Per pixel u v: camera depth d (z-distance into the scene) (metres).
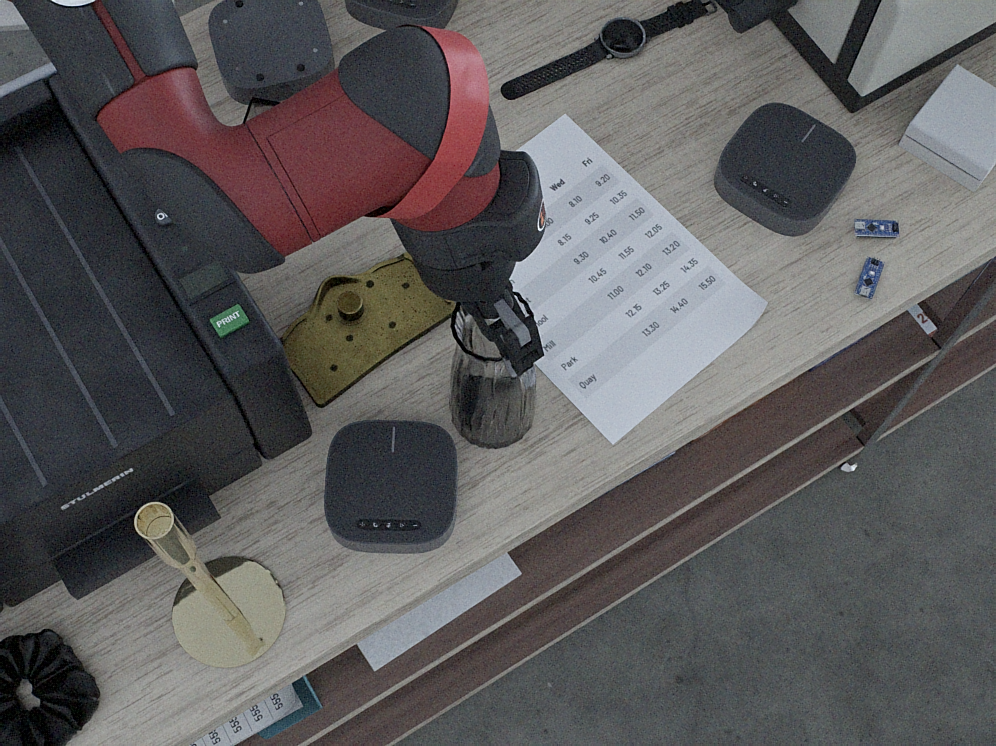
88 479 1.073
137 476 1.120
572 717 2.121
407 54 0.818
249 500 1.260
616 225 1.366
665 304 1.334
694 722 2.120
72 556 1.176
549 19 1.458
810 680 2.145
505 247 0.936
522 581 1.671
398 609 1.230
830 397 1.762
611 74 1.433
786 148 1.365
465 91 0.828
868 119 1.415
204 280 1.092
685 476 1.722
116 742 1.179
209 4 1.463
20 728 1.164
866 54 1.320
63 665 1.181
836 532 2.233
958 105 1.371
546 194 1.379
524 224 0.919
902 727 2.119
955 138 1.357
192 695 1.194
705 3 1.463
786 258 1.355
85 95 0.813
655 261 1.352
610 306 1.333
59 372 1.099
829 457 2.144
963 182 1.382
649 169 1.391
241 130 0.828
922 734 2.115
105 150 1.137
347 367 1.297
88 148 1.140
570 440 1.283
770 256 1.356
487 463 1.275
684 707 2.128
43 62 2.558
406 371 1.308
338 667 1.631
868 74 1.335
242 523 1.252
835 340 1.323
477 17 1.459
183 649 1.209
